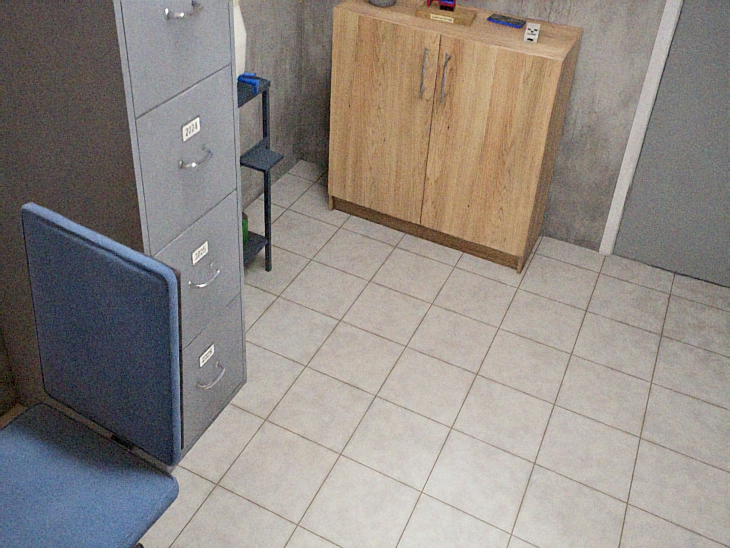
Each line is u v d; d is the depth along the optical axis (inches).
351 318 119.07
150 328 61.66
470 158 125.32
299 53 147.48
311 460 96.07
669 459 100.39
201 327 90.97
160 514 66.04
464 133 123.92
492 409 105.28
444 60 120.24
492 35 119.13
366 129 131.93
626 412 106.60
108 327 64.67
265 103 112.74
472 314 121.81
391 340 115.49
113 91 69.29
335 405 103.91
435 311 121.83
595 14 121.83
